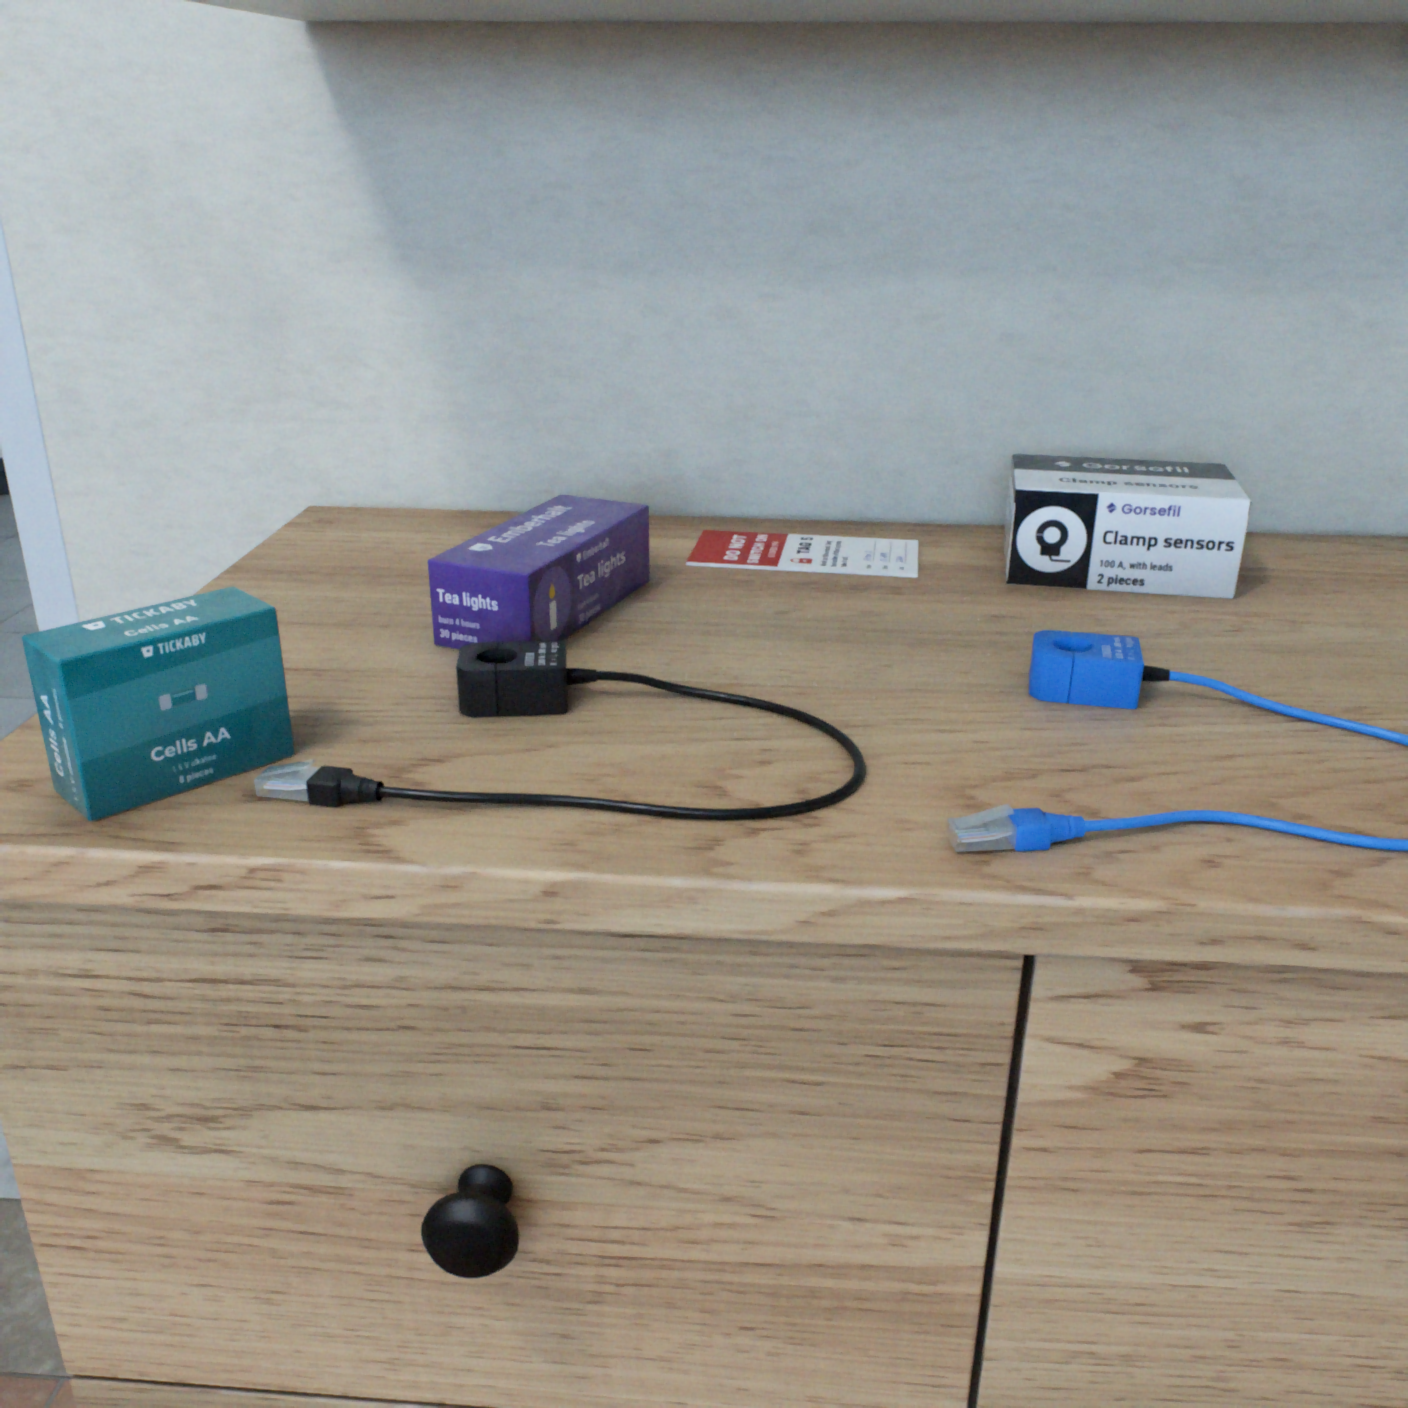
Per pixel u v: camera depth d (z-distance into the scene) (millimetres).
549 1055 460
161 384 804
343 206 754
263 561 703
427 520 775
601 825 445
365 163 743
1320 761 492
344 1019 461
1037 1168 462
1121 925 407
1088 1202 467
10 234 775
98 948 457
